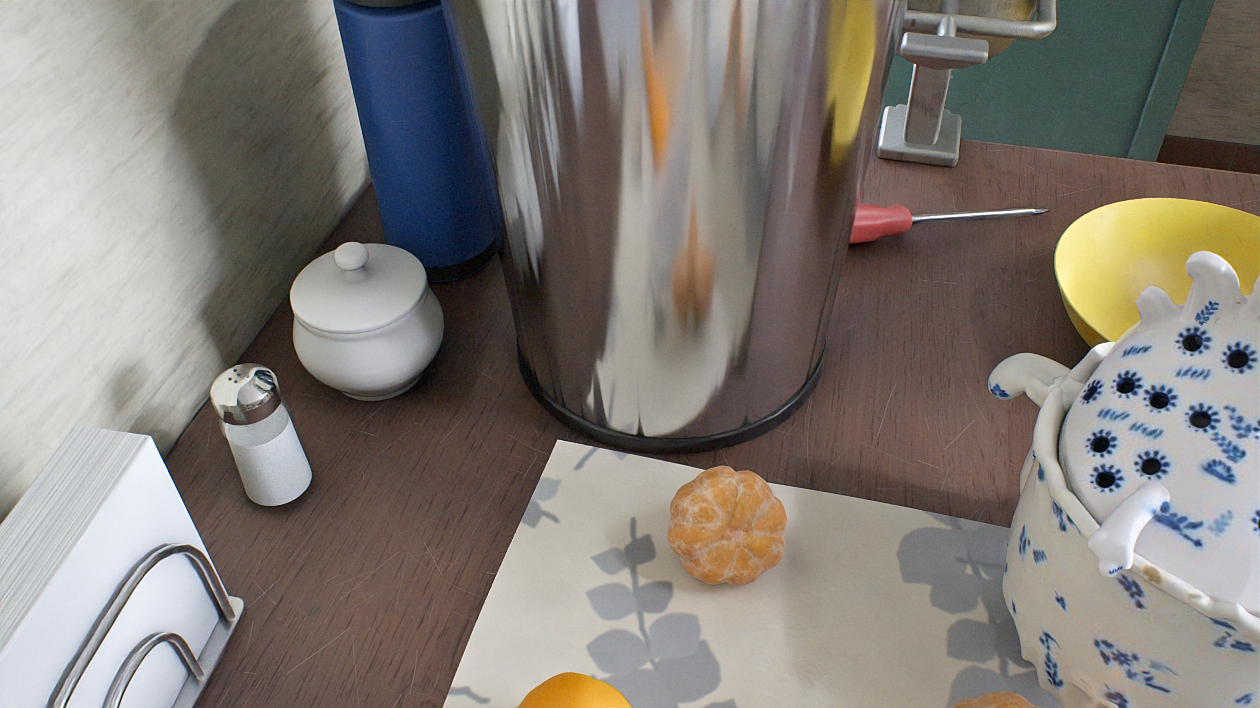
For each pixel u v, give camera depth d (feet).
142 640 1.572
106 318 1.881
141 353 1.989
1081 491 1.424
